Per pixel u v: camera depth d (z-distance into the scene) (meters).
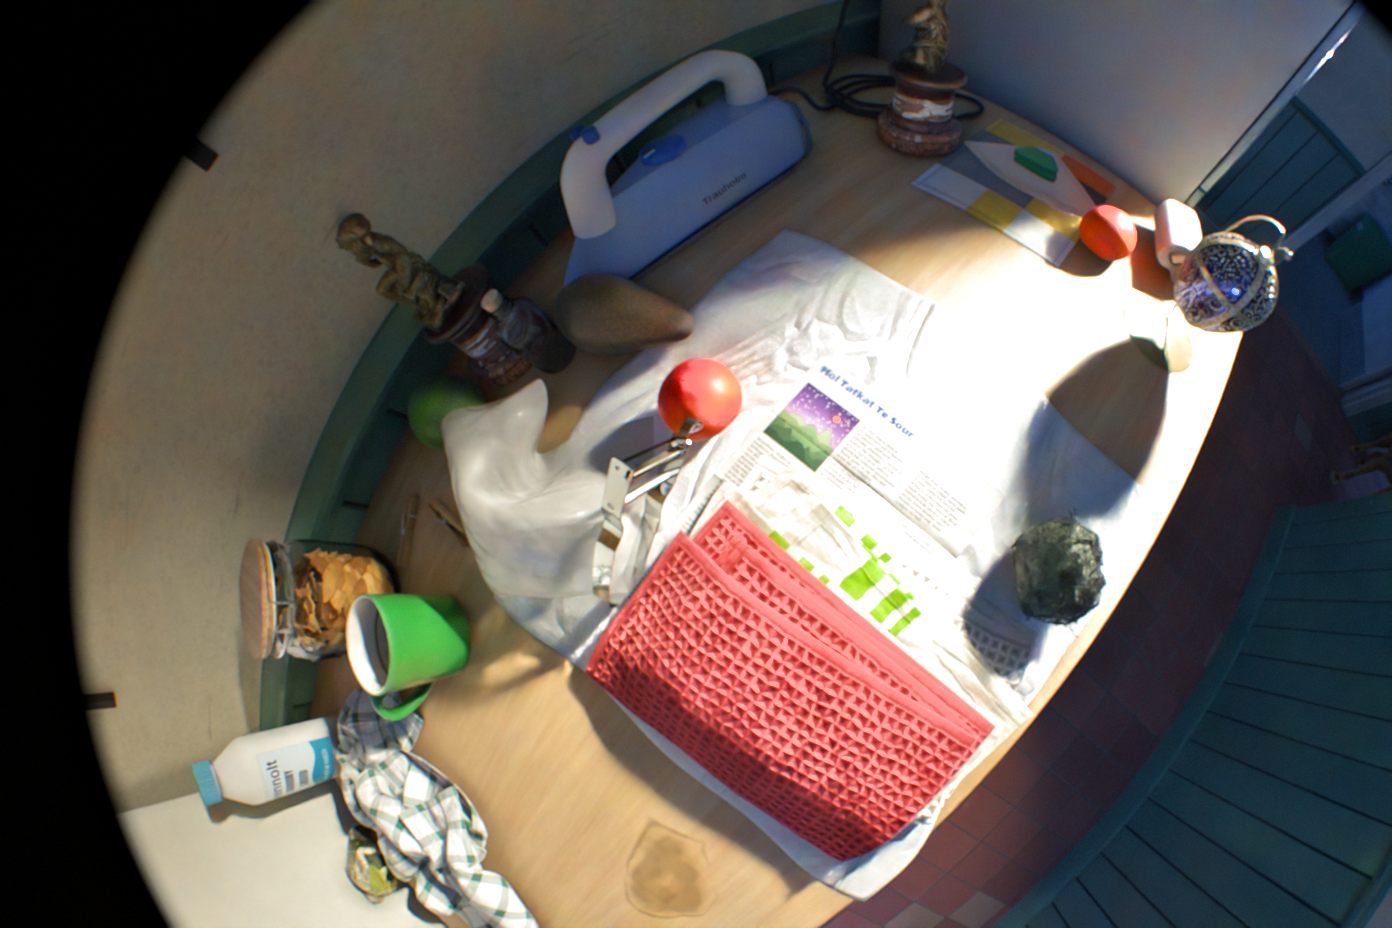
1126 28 0.137
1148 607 1.182
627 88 0.224
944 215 0.314
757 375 0.304
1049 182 0.309
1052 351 0.305
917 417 0.301
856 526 0.277
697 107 0.305
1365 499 0.733
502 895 0.250
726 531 0.279
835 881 0.281
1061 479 0.298
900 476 0.298
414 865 0.239
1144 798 1.045
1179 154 0.243
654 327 0.270
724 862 0.283
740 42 0.239
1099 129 0.287
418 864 0.245
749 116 0.244
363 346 0.206
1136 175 0.311
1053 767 1.156
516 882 0.279
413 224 0.175
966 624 0.271
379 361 0.225
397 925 0.219
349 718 0.234
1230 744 0.878
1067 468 0.298
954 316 0.306
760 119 0.248
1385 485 1.199
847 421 0.301
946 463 0.299
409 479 0.304
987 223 0.313
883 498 0.298
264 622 0.128
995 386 0.302
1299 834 0.476
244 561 0.130
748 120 0.245
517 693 0.291
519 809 0.285
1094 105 0.259
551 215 0.293
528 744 0.289
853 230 0.313
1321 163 0.447
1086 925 0.837
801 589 0.260
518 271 0.313
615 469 0.198
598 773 0.288
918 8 0.165
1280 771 0.651
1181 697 1.161
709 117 0.243
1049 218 0.313
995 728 0.253
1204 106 0.165
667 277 0.311
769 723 0.252
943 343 0.304
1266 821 0.595
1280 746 0.700
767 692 0.254
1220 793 0.797
